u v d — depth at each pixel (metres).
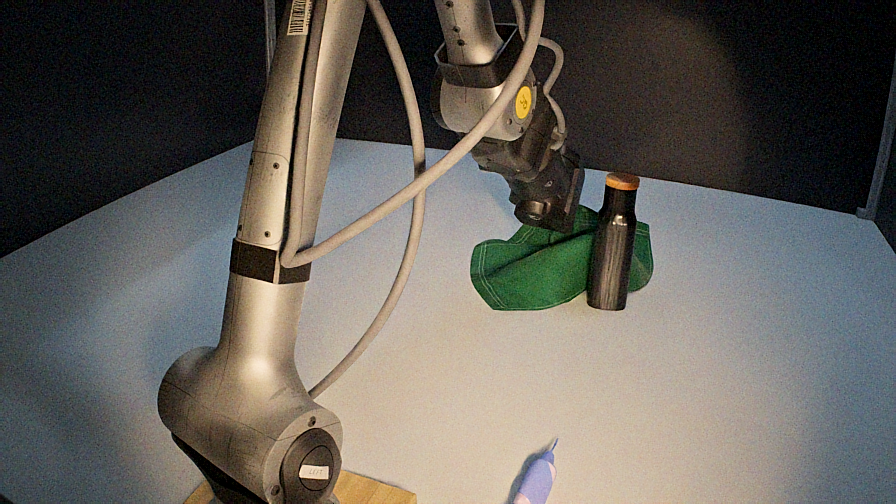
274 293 0.327
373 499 0.436
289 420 0.316
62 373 0.567
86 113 0.931
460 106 0.477
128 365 0.591
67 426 0.495
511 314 0.715
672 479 0.474
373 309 0.718
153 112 1.087
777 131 1.071
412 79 1.300
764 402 0.562
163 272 0.786
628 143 1.191
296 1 0.308
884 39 0.919
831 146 1.039
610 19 1.105
